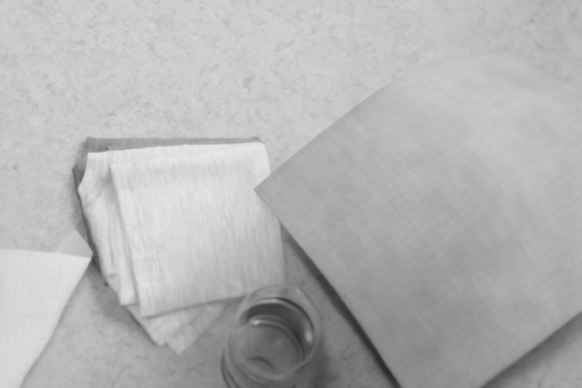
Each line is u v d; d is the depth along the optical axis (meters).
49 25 1.196
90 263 1.102
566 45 1.208
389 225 1.004
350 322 1.088
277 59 1.190
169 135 1.155
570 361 1.079
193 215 1.106
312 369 1.069
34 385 1.055
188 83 1.177
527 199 1.009
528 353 1.081
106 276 1.086
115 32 1.196
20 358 1.032
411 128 1.038
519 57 1.148
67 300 1.059
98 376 1.061
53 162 1.140
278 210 1.041
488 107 1.051
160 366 1.066
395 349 0.984
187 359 1.070
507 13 1.220
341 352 1.076
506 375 1.072
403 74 1.189
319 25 1.207
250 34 1.200
